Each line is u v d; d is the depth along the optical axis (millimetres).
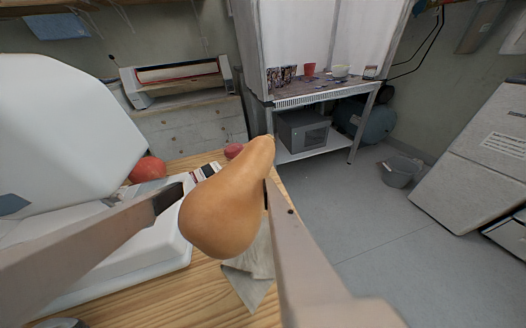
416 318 627
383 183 1206
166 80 1189
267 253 230
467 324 601
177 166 451
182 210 100
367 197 1117
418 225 922
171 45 1381
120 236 66
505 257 757
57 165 110
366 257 817
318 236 930
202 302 197
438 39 1053
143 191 274
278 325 174
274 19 1099
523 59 785
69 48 1219
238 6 816
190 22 1328
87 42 1227
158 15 1250
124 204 74
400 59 1315
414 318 627
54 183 117
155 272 207
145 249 187
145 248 188
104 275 190
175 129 1290
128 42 1293
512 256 757
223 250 93
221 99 1229
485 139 655
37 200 121
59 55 1225
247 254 227
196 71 1232
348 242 885
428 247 825
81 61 1280
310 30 1199
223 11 1346
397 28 801
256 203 111
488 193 686
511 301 638
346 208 1063
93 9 1106
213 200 96
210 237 90
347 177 1297
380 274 753
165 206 95
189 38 1388
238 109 1343
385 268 770
